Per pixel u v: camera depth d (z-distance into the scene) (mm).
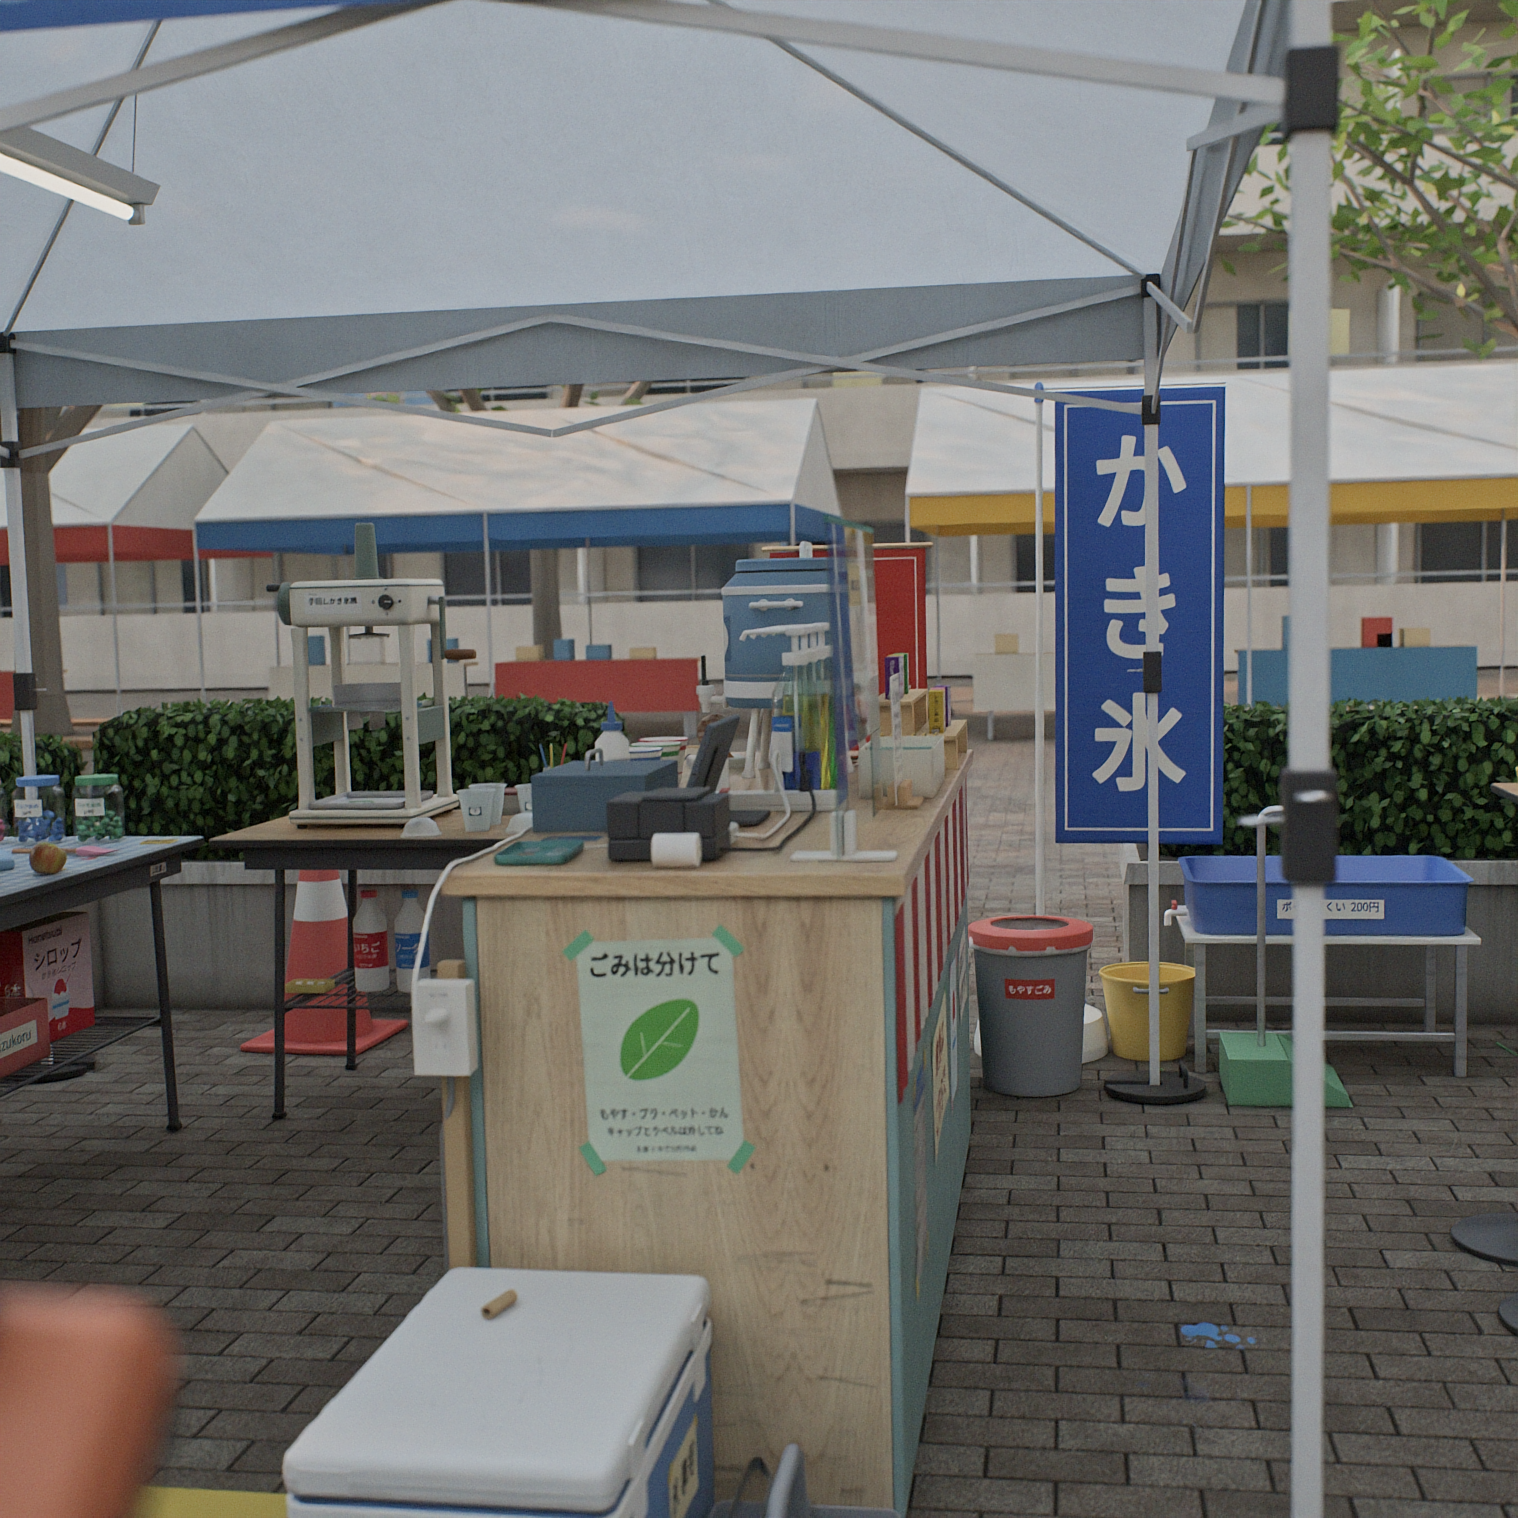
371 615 4666
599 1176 2521
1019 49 1632
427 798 4882
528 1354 2213
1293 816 1643
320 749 5812
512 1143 2536
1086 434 4958
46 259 4669
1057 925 4840
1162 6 2538
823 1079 2459
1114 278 4534
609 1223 2525
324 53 3902
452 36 3822
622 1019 2493
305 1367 3121
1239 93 1606
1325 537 1623
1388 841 5348
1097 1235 3659
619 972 2489
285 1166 4238
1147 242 4213
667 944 2475
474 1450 1967
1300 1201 1684
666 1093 2493
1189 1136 4296
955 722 4082
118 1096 4880
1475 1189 3876
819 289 4642
